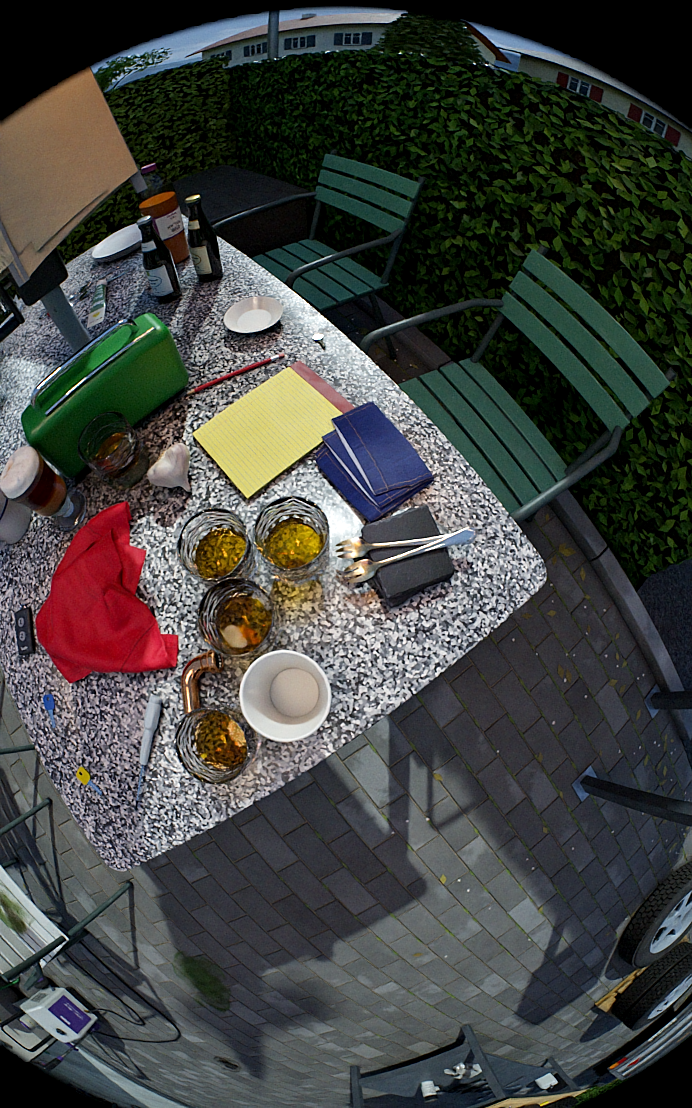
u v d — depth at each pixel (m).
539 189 0.579
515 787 1.166
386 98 0.515
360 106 0.614
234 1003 0.904
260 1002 0.916
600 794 1.038
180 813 0.462
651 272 0.519
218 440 0.572
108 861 0.434
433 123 0.559
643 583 1.334
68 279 0.713
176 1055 0.699
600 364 0.674
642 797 0.813
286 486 0.565
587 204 0.506
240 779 0.478
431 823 1.138
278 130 0.949
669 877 0.995
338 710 0.502
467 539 0.525
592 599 1.313
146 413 0.564
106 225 1.297
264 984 0.949
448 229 0.964
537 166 0.498
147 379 0.506
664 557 1.092
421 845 1.120
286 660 0.445
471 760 1.187
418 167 0.800
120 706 0.491
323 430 0.578
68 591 0.488
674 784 1.148
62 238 0.224
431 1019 0.891
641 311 0.643
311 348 0.625
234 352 0.622
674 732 1.198
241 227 1.139
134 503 0.556
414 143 0.698
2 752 0.952
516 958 0.980
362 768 1.177
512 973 0.957
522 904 1.052
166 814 0.461
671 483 0.904
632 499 1.108
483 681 1.244
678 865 1.034
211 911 1.034
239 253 0.702
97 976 0.858
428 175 0.810
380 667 0.515
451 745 1.198
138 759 0.476
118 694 0.495
